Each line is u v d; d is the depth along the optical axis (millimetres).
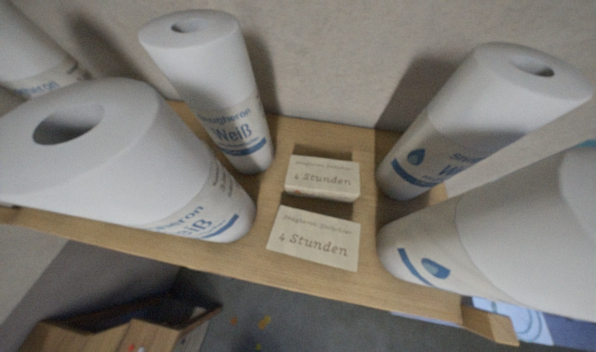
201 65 167
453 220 150
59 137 109
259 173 383
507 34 253
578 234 78
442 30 265
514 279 109
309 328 1551
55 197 84
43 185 79
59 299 880
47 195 82
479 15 242
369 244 311
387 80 352
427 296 272
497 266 115
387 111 420
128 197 108
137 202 115
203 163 158
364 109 428
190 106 217
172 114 127
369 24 276
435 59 302
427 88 351
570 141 394
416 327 1567
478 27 253
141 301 1330
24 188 78
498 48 167
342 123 484
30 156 88
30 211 325
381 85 364
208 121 233
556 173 92
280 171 387
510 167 515
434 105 208
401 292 274
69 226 313
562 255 84
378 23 273
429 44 285
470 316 246
